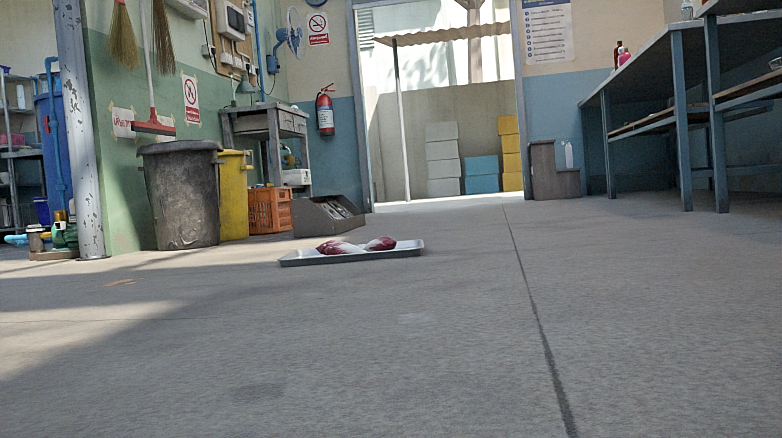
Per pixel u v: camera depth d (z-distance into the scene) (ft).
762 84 7.235
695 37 9.939
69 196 12.199
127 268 8.178
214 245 11.042
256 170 17.386
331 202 12.937
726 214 8.371
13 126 22.228
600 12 19.202
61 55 10.145
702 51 11.260
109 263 9.259
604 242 6.374
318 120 20.249
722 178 8.535
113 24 10.620
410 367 2.558
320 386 2.410
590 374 2.270
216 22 15.377
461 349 2.765
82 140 10.217
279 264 7.012
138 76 11.866
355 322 3.535
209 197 10.919
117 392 2.569
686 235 6.355
